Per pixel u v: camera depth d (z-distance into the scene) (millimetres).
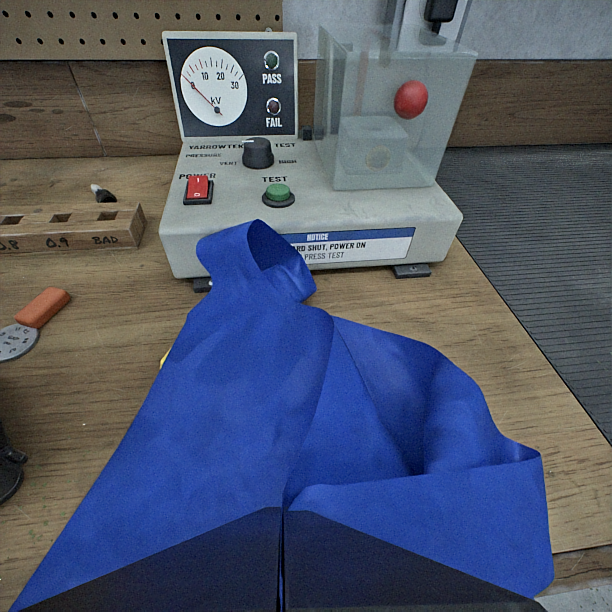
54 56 425
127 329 305
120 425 245
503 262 386
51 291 316
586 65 530
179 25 418
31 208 383
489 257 391
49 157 534
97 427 243
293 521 80
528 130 599
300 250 328
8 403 254
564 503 217
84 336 298
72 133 512
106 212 385
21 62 442
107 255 376
